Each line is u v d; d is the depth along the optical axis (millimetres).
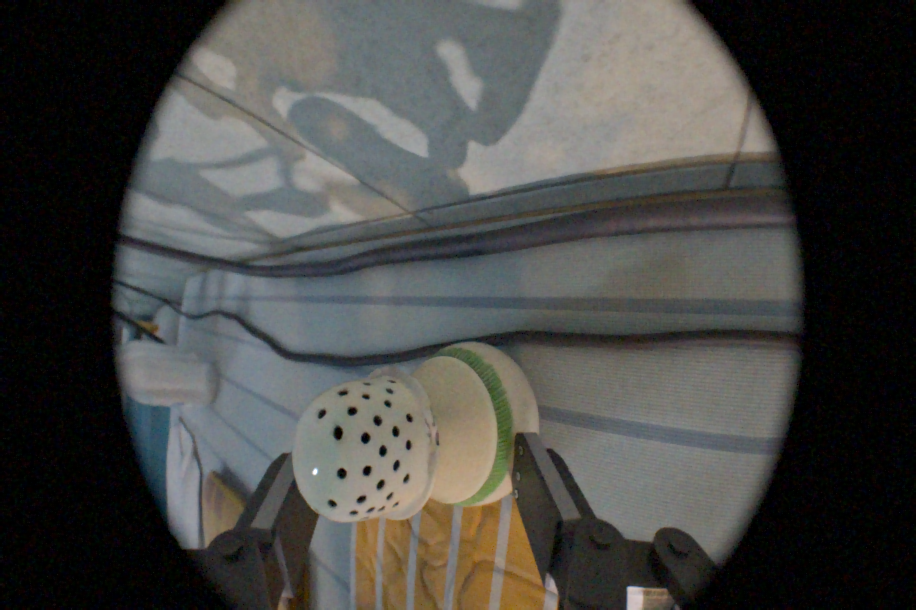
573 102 112
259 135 150
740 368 113
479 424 102
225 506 317
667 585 56
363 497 71
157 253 299
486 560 161
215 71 106
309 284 301
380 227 269
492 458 104
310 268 281
